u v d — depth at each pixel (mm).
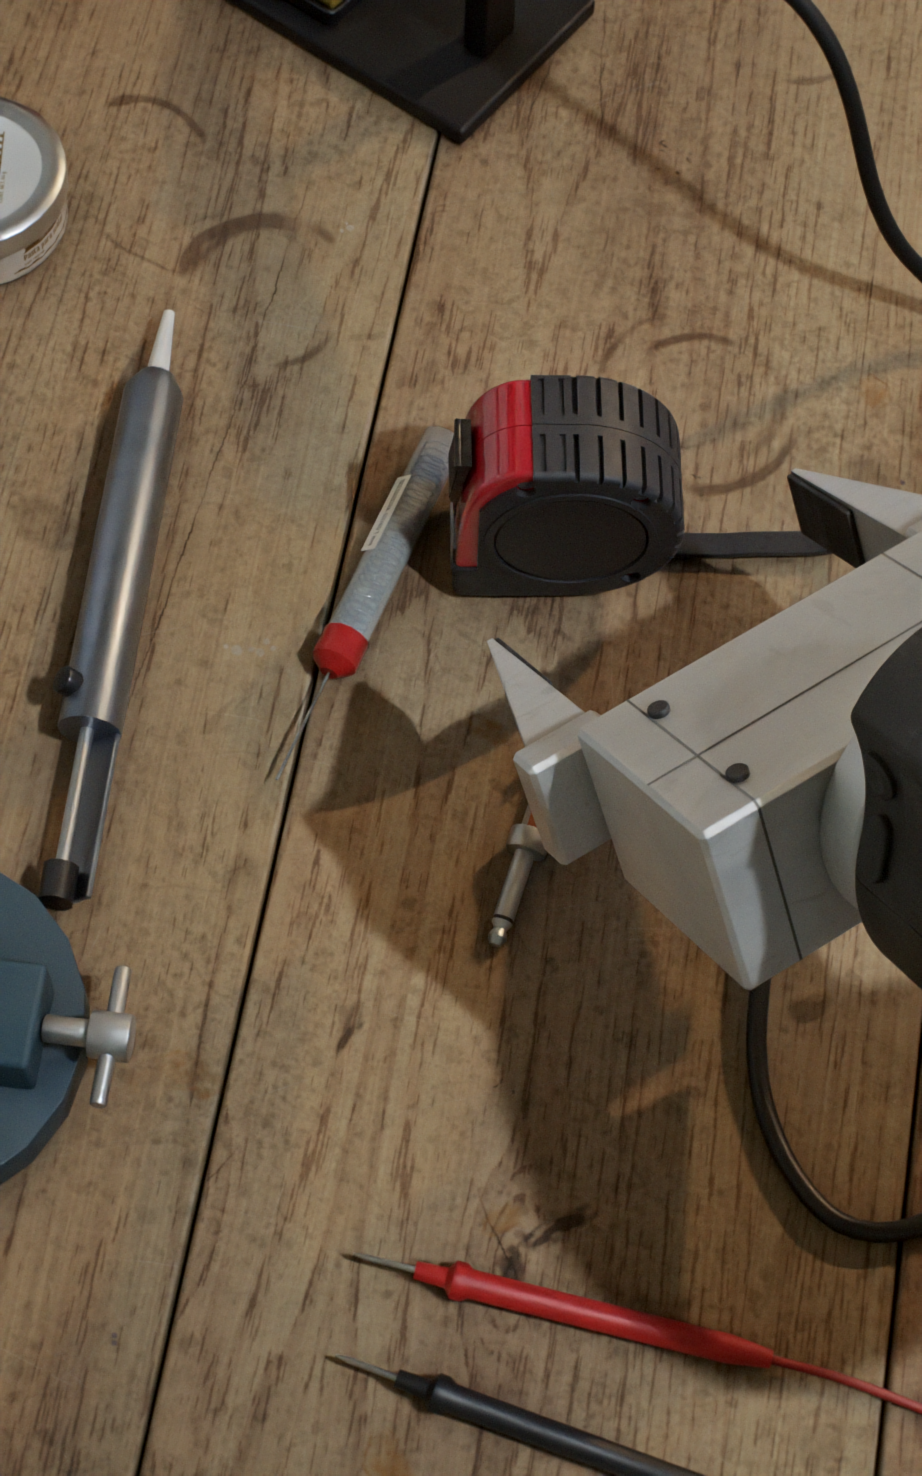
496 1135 776
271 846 818
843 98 834
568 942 805
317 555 866
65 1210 763
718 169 943
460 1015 793
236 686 843
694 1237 763
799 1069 787
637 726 690
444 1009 794
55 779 827
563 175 941
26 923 789
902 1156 775
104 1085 753
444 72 951
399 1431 736
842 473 884
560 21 963
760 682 689
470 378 899
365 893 811
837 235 930
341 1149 773
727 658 702
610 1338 749
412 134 948
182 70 960
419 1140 775
